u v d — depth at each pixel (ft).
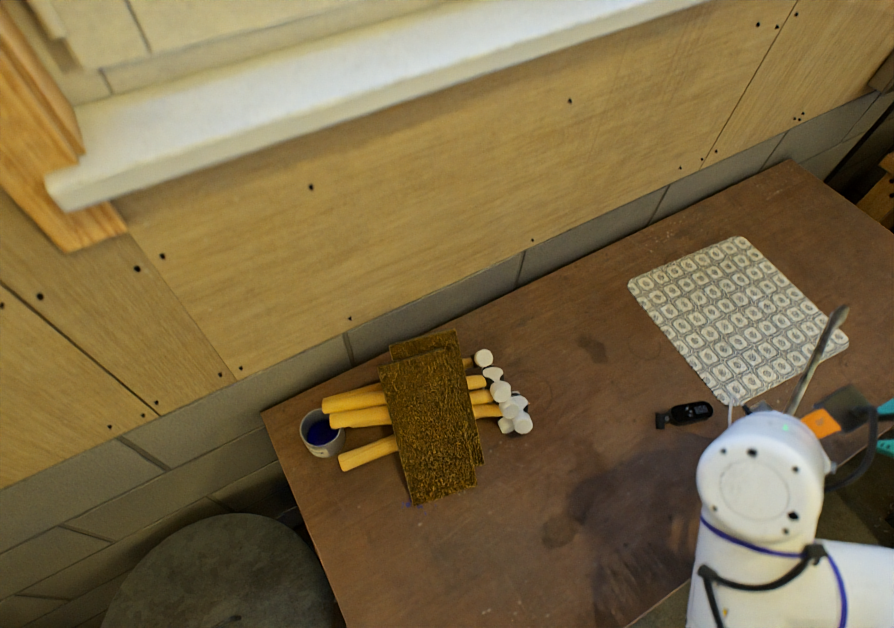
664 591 2.686
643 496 2.945
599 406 3.238
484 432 3.134
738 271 3.823
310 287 2.557
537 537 2.818
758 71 3.180
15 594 3.455
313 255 2.390
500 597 2.659
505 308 3.625
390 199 2.367
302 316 2.706
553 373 3.357
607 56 2.380
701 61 2.792
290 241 2.246
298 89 1.721
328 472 2.988
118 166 1.511
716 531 1.703
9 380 2.037
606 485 2.974
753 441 1.535
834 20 3.179
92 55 1.504
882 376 3.386
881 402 3.286
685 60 2.711
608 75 2.486
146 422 2.713
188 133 1.592
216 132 1.597
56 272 1.785
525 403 3.038
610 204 3.530
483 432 3.134
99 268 1.861
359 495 2.921
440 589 2.674
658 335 3.527
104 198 1.550
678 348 3.459
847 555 1.690
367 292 2.844
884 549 1.754
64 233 1.648
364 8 1.881
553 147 2.701
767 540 1.513
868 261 3.912
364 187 2.225
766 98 3.510
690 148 3.503
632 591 2.683
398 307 3.156
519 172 2.716
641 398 3.272
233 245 2.098
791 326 3.569
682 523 2.869
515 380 3.325
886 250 3.975
